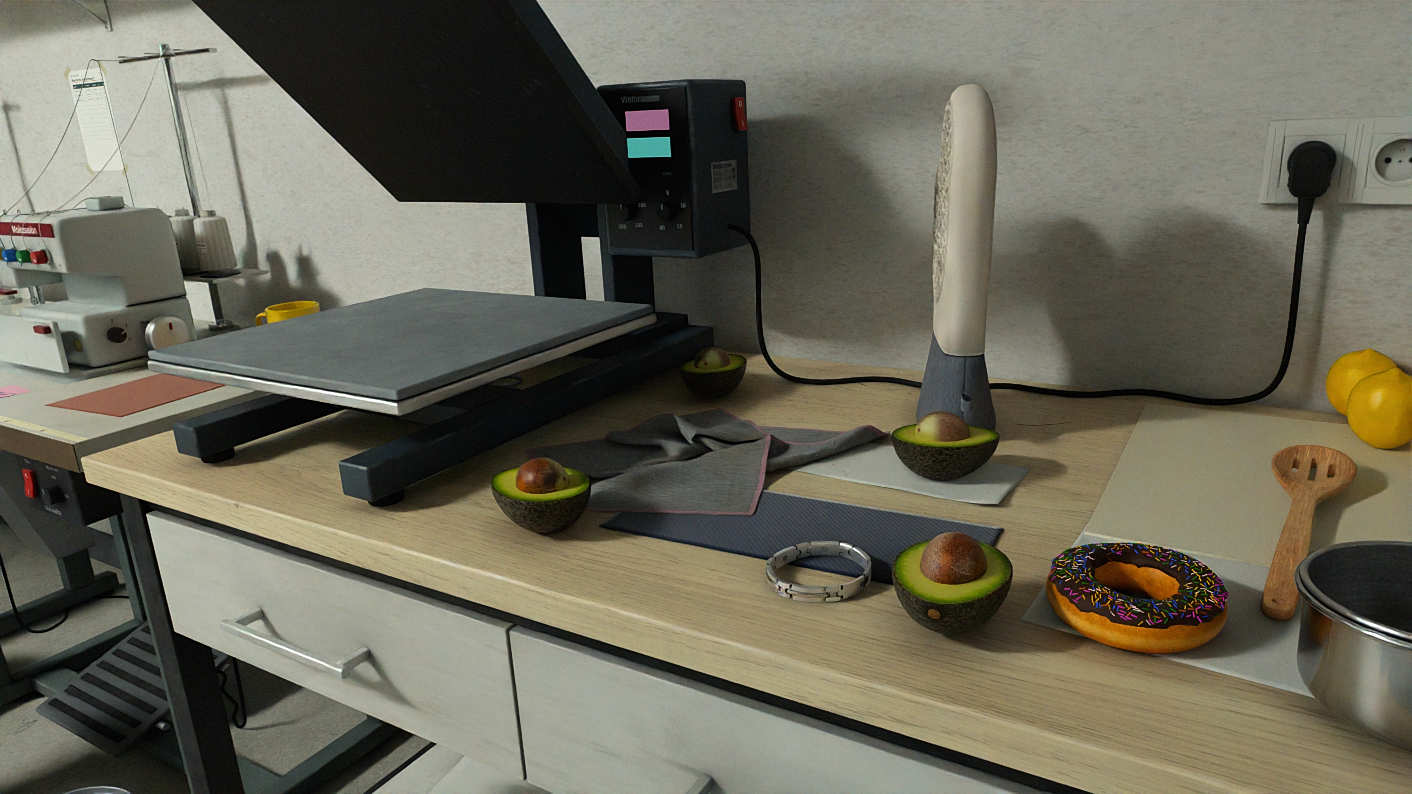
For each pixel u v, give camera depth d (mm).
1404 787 440
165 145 1905
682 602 639
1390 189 878
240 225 1848
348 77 981
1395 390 811
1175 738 481
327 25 911
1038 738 493
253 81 1707
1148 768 466
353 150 1121
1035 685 530
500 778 1328
